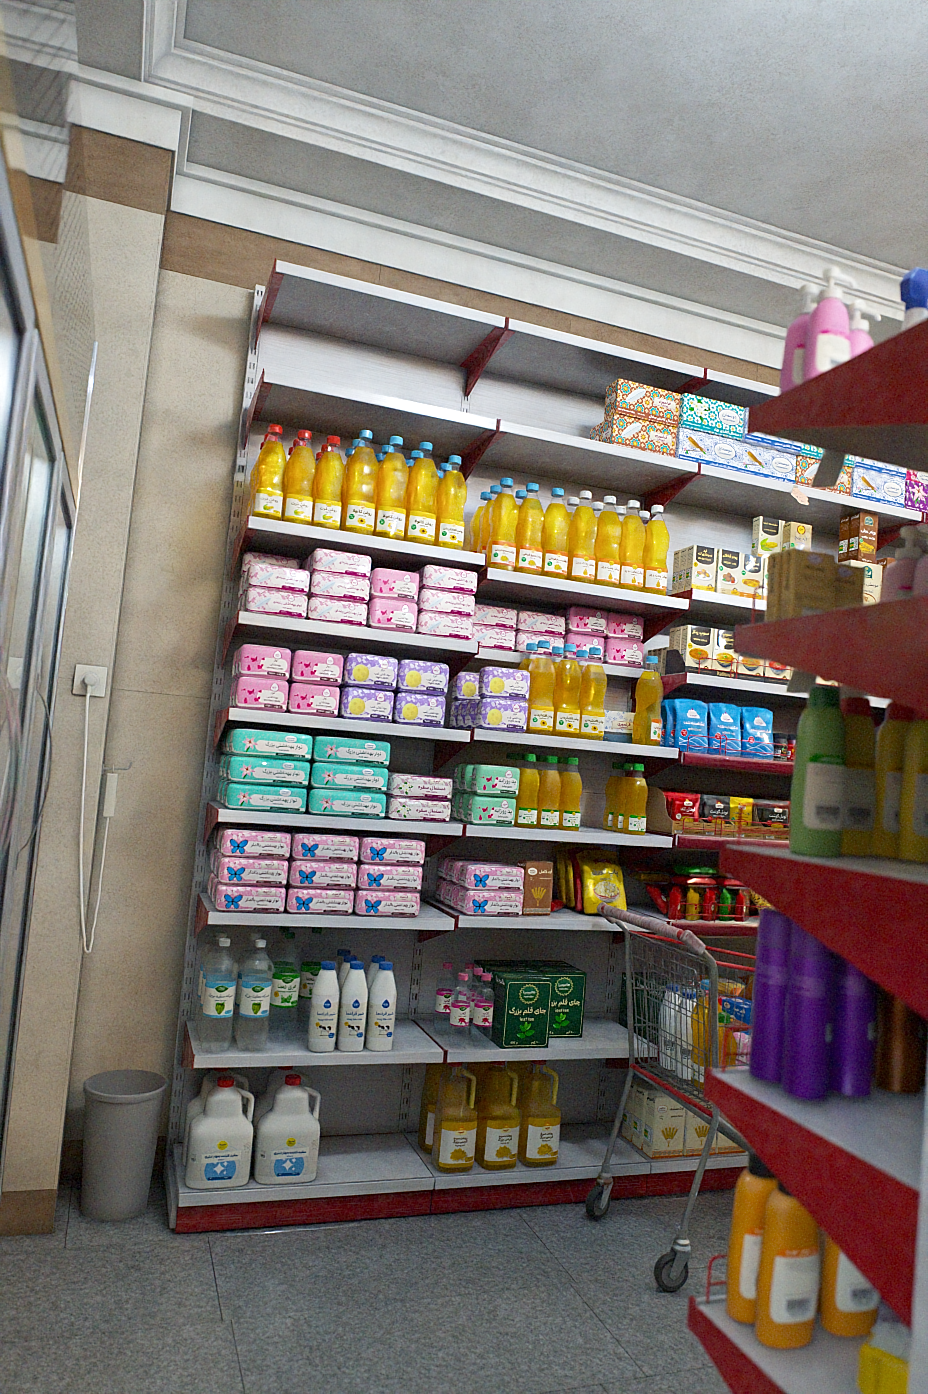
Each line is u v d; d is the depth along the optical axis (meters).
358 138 3.027
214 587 3.152
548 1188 3.037
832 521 3.755
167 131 2.812
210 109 2.883
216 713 3.065
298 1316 2.320
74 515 2.484
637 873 3.480
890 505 3.596
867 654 1.114
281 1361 2.139
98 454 2.724
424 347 3.282
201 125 2.942
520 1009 3.023
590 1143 3.275
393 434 3.182
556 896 3.461
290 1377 2.086
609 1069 3.506
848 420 1.186
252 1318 2.294
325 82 2.907
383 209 3.321
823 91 2.765
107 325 2.746
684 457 3.313
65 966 2.643
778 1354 1.186
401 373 3.339
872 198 3.244
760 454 3.432
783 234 3.479
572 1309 2.452
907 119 2.847
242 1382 2.058
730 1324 1.245
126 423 2.754
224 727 3.088
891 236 3.454
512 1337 2.307
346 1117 3.172
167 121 2.813
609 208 3.314
